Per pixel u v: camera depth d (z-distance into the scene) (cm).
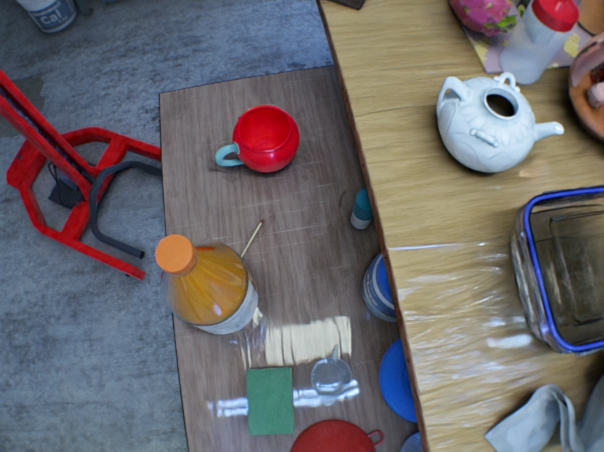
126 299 141.4
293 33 176.4
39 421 128.0
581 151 47.4
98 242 148.2
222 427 62.1
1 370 133.6
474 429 38.0
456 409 38.7
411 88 50.5
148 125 163.3
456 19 54.4
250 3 183.3
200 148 77.4
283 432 58.2
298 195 73.9
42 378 132.8
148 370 133.6
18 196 155.4
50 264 146.0
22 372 133.4
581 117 45.1
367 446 59.4
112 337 137.3
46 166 159.2
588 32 53.6
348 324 66.7
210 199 74.1
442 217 45.1
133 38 179.1
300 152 76.6
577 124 48.7
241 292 46.8
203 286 41.3
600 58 39.3
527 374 39.4
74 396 130.9
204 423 62.3
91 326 138.5
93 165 154.3
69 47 179.6
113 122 164.5
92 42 179.7
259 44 174.8
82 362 134.6
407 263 43.6
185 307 43.8
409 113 49.4
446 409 38.7
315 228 71.9
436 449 37.5
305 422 62.1
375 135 48.5
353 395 63.1
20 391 131.2
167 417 128.7
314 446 58.5
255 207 73.4
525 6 52.1
